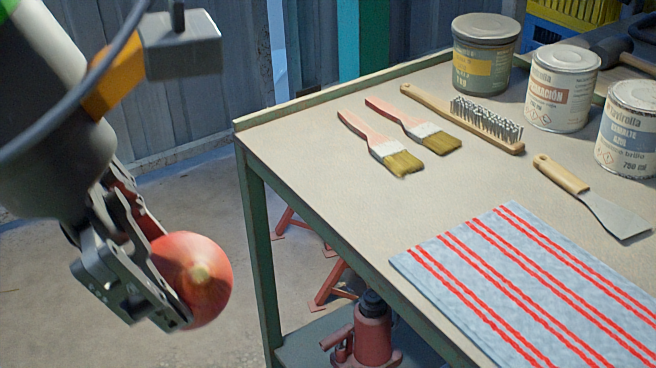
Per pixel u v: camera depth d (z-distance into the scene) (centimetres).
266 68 236.1
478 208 91.9
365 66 238.3
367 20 228.2
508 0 135.2
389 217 90.9
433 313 75.8
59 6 191.2
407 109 116.2
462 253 83.6
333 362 137.0
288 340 144.9
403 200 94.0
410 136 107.5
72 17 192.6
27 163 31.7
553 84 103.3
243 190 117.8
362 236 87.8
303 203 95.6
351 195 95.5
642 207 90.6
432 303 77.1
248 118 111.3
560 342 70.9
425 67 129.3
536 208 91.3
